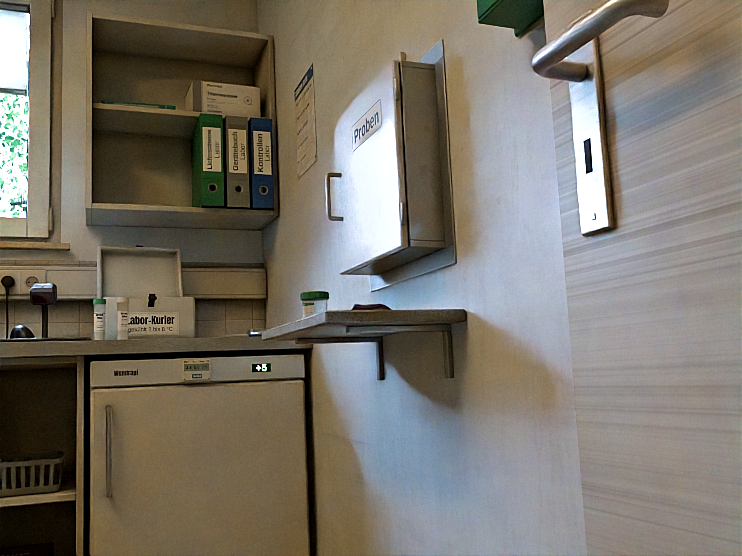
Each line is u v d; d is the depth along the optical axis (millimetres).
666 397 601
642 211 627
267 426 2081
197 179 2527
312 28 2173
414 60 1489
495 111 1191
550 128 1049
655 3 557
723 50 550
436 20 1395
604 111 673
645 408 623
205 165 2439
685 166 583
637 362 632
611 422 662
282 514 2063
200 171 2442
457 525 1310
